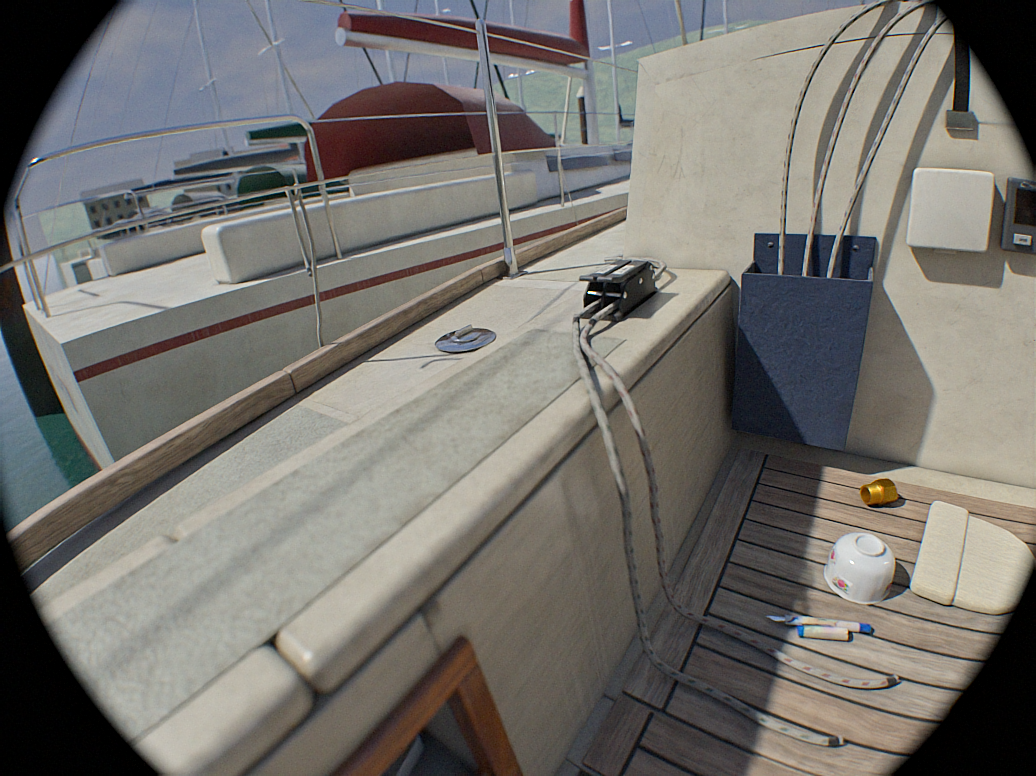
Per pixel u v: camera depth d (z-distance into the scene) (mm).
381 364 875
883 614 555
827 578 619
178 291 2033
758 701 489
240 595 288
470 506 352
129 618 271
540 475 405
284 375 783
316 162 2000
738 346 832
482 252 2707
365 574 300
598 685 524
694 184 865
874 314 770
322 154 4574
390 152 5130
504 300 1116
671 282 849
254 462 628
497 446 420
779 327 778
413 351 910
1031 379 647
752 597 621
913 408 784
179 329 1713
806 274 761
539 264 1426
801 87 703
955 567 562
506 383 538
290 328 2033
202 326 1772
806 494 788
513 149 3599
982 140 579
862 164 697
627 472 550
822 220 764
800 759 421
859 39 633
